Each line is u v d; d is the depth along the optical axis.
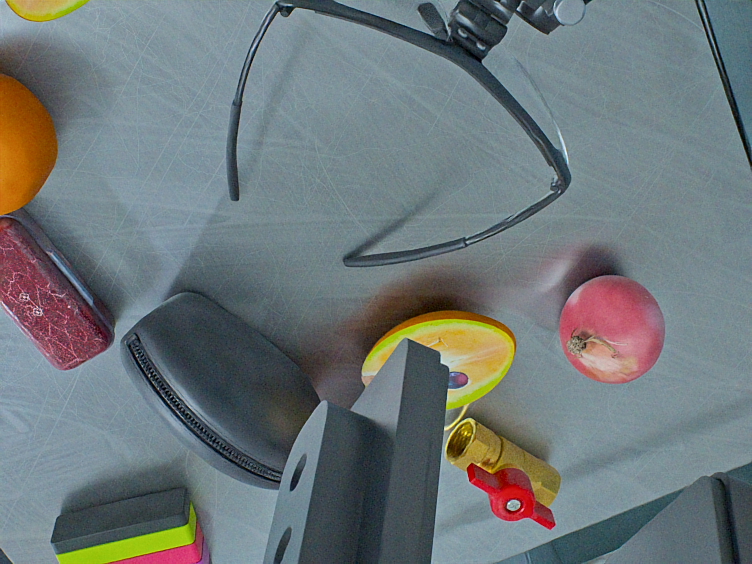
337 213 0.581
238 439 0.540
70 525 0.642
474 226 0.590
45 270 0.559
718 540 0.166
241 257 0.588
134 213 0.573
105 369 0.613
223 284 0.595
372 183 0.575
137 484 0.648
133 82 0.543
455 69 0.551
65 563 0.639
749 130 0.965
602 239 0.598
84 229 0.575
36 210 0.569
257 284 0.596
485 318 0.583
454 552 0.686
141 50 0.537
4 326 0.597
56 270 0.564
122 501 0.650
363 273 0.598
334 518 0.149
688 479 0.674
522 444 0.654
